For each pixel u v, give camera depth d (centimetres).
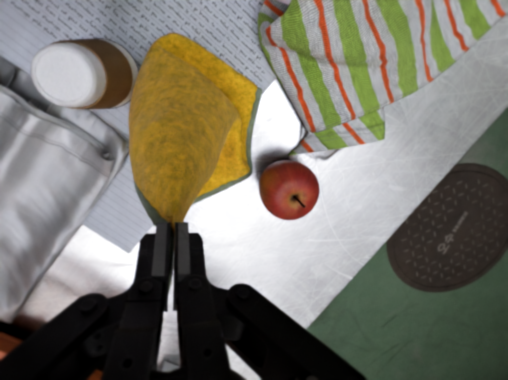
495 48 35.8
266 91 34.1
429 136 37.9
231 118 29.4
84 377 10.4
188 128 21.8
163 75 27.0
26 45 30.0
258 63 33.1
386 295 157.9
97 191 33.7
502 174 145.7
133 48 31.2
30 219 34.0
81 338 9.6
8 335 37.6
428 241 151.2
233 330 11.9
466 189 145.4
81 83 21.9
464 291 163.5
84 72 21.7
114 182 34.8
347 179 38.2
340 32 28.2
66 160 32.7
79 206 33.9
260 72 33.4
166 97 24.5
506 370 184.9
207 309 11.1
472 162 141.9
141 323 10.2
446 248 153.7
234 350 12.2
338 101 34.1
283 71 32.0
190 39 31.6
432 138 38.1
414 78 34.5
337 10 27.1
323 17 26.7
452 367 178.8
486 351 178.4
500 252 158.6
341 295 154.4
